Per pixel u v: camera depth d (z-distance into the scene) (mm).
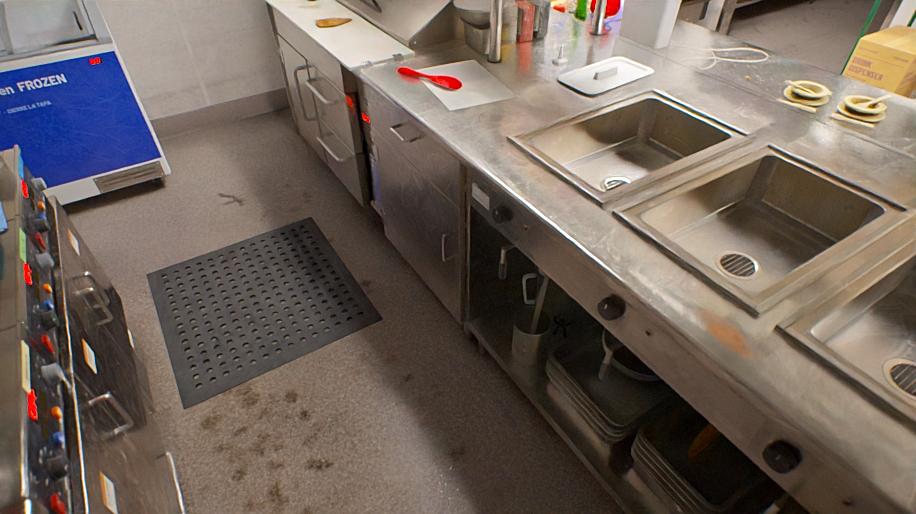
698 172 1323
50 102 2392
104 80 2455
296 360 2044
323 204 2803
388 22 2087
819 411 834
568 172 1344
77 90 2421
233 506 1633
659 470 1369
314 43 2197
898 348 1124
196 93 3303
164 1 2940
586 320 1938
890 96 1649
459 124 1546
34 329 1070
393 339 2117
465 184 1582
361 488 1670
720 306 1002
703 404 1030
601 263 1095
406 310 2233
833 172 1317
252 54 3349
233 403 1905
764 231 1419
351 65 1846
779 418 841
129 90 2533
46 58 2295
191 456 1756
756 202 1492
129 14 2888
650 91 1683
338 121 2321
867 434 804
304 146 3255
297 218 2715
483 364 2022
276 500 1645
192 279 2377
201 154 3196
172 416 1868
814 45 4403
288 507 1629
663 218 1290
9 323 1000
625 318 1139
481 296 1888
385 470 1713
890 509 735
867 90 1801
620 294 1068
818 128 1508
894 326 1169
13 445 814
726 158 1393
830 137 1469
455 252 1747
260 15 3244
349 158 2384
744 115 1570
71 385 1093
